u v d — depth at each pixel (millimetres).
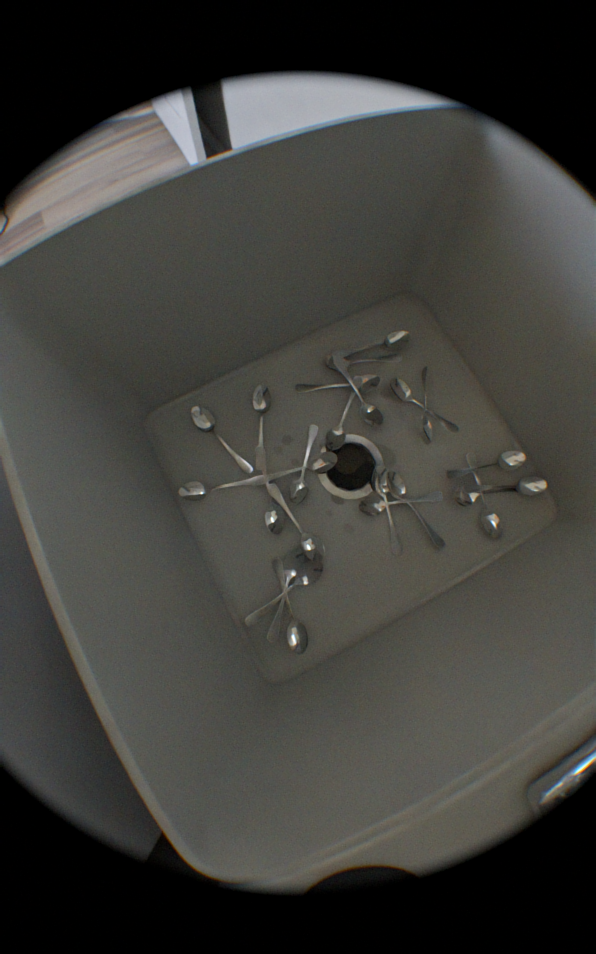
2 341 269
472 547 523
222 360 537
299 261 431
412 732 250
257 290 443
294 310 513
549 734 187
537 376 457
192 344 474
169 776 206
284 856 182
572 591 312
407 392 569
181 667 300
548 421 475
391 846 175
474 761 191
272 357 583
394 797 195
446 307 553
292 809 226
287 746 316
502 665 270
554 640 260
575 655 229
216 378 570
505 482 542
